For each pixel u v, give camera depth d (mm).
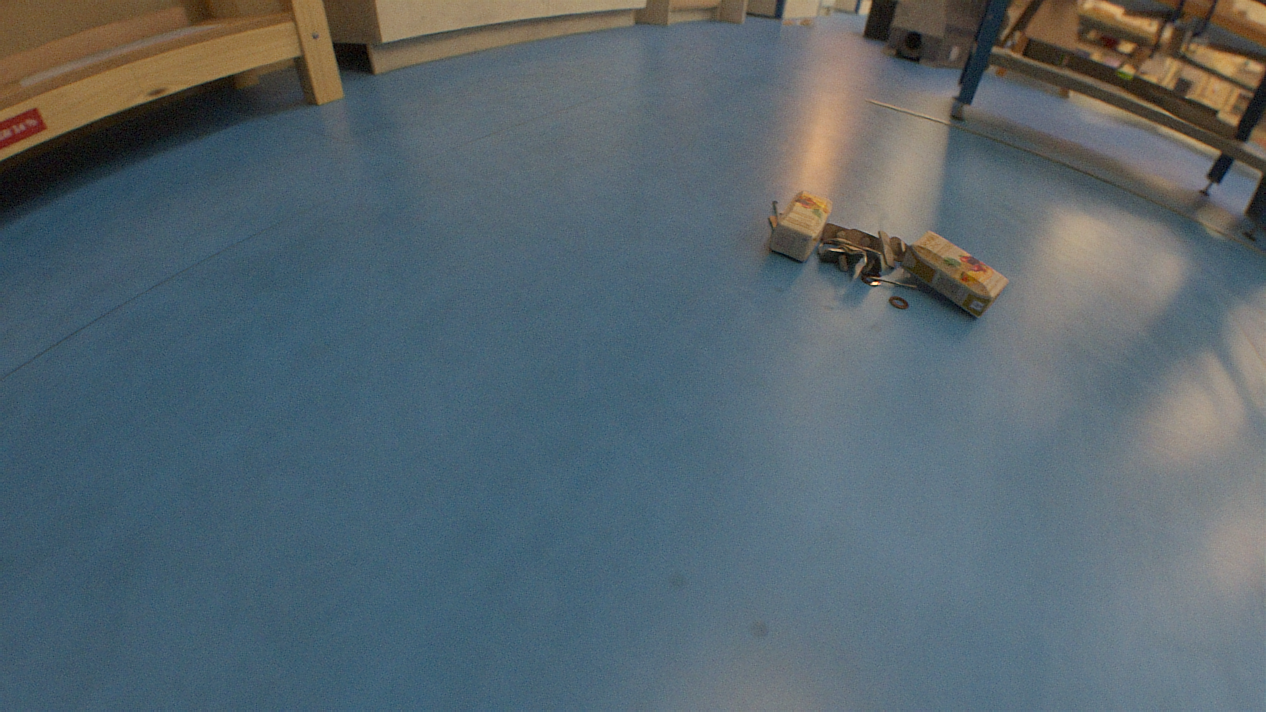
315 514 264
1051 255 571
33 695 158
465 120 826
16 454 263
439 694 201
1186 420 347
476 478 292
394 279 446
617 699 205
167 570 225
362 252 481
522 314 414
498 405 337
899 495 293
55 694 162
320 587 233
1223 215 905
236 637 206
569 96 966
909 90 1355
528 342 387
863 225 580
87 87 563
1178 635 208
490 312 414
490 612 233
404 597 234
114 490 257
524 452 308
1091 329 446
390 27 1069
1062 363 400
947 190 707
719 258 497
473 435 316
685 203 592
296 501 269
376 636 218
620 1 1752
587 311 420
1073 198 770
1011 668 209
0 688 154
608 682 211
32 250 489
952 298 452
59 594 200
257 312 402
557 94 977
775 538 270
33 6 684
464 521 270
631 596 243
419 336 387
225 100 1035
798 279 476
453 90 999
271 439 301
